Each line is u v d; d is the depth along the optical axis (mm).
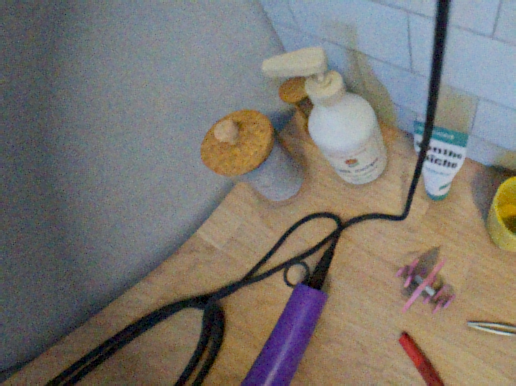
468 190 373
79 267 296
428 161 297
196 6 268
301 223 346
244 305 305
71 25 229
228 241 339
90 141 254
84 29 231
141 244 318
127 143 268
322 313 301
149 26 248
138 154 276
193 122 305
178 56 270
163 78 267
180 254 333
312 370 277
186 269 325
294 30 341
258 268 320
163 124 281
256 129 289
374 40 288
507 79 248
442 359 279
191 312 305
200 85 297
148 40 251
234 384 278
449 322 297
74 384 294
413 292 294
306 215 357
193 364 282
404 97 349
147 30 248
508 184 302
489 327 294
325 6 280
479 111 303
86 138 252
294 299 265
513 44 217
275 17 337
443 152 279
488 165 392
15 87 229
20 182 249
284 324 253
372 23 269
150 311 310
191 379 284
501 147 340
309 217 349
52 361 305
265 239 341
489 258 330
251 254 332
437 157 288
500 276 320
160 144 286
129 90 254
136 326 297
